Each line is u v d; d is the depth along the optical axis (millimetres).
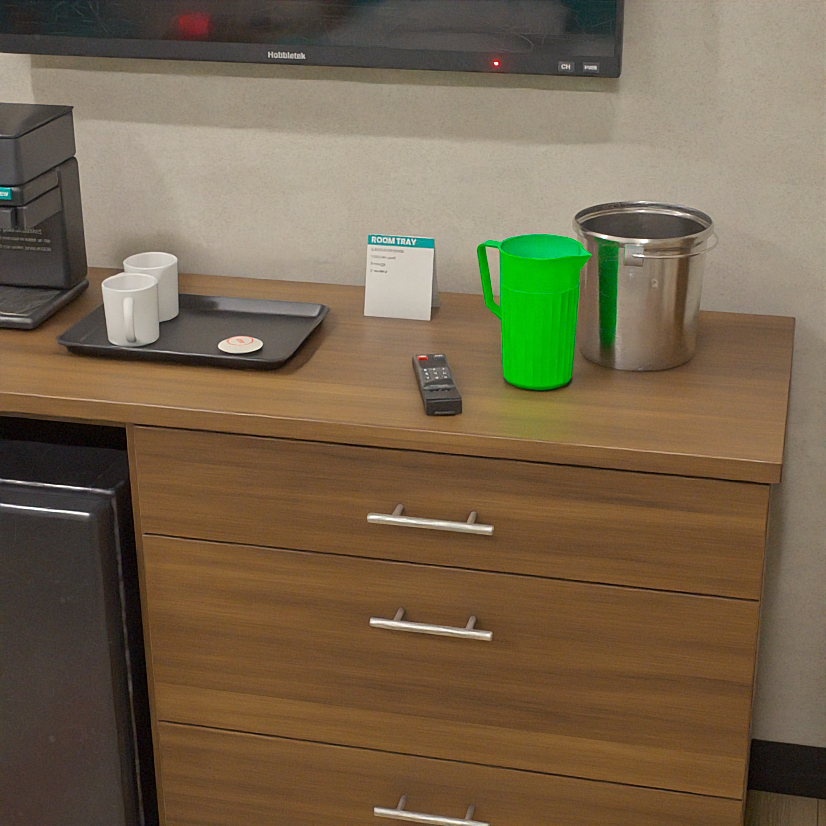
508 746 2180
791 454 2496
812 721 2665
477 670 2145
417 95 2420
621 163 2385
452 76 2396
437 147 2443
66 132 2396
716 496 1968
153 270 2340
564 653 2103
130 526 2258
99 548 2164
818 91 2279
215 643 2230
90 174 2598
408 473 2057
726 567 2001
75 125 2572
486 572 2086
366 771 2252
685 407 2081
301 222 2543
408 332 2344
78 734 2286
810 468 2497
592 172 2401
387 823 2278
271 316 2401
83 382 2176
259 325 2366
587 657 2097
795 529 2542
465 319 2393
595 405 2089
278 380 2177
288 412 2076
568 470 2002
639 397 2113
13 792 2357
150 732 2399
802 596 2583
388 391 2138
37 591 2206
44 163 2336
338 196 2511
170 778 2341
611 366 2204
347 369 2212
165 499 2160
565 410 2075
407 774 2237
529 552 2059
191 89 2502
